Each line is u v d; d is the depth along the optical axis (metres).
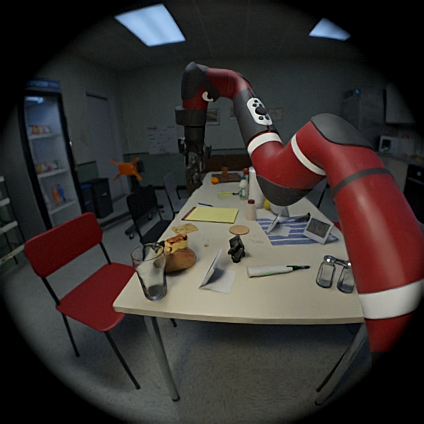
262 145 0.472
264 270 0.631
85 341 1.161
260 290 0.579
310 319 0.474
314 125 0.317
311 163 0.337
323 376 0.907
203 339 1.190
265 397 0.851
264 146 0.468
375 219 0.220
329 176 0.285
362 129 3.036
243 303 0.537
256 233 0.917
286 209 1.027
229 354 1.089
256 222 1.031
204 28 2.447
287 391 0.865
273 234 0.898
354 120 3.135
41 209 1.782
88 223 1.096
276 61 3.534
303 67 3.508
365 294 0.222
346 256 0.705
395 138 2.599
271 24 2.331
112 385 0.912
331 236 0.850
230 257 0.746
